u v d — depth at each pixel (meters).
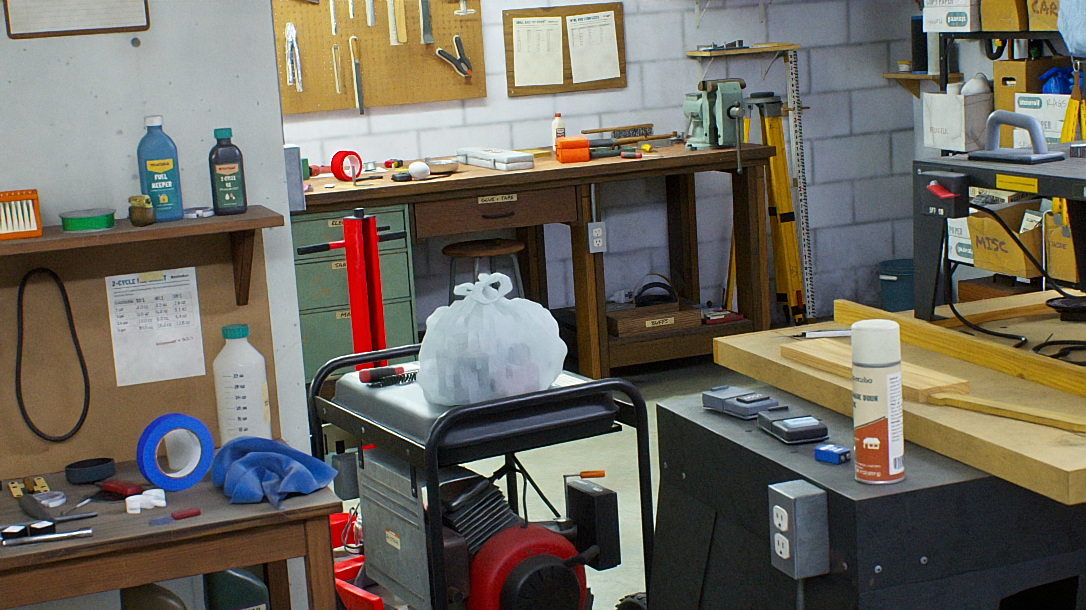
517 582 3.476
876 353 2.265
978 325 3.038
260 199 2.975
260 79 2.945
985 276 7.473
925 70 7.540
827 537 2.313
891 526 2.263
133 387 2.937
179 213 2.810
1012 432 2.341
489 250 6.458
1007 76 6.419
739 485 2.559
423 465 3.330
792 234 7.320
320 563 2.661
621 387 3.475
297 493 2.697
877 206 7.852
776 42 7.448
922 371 2.641
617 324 6.634
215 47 2.910
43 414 2.891
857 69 7.710
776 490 2.327
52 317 2.872
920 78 7.472
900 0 7.735
